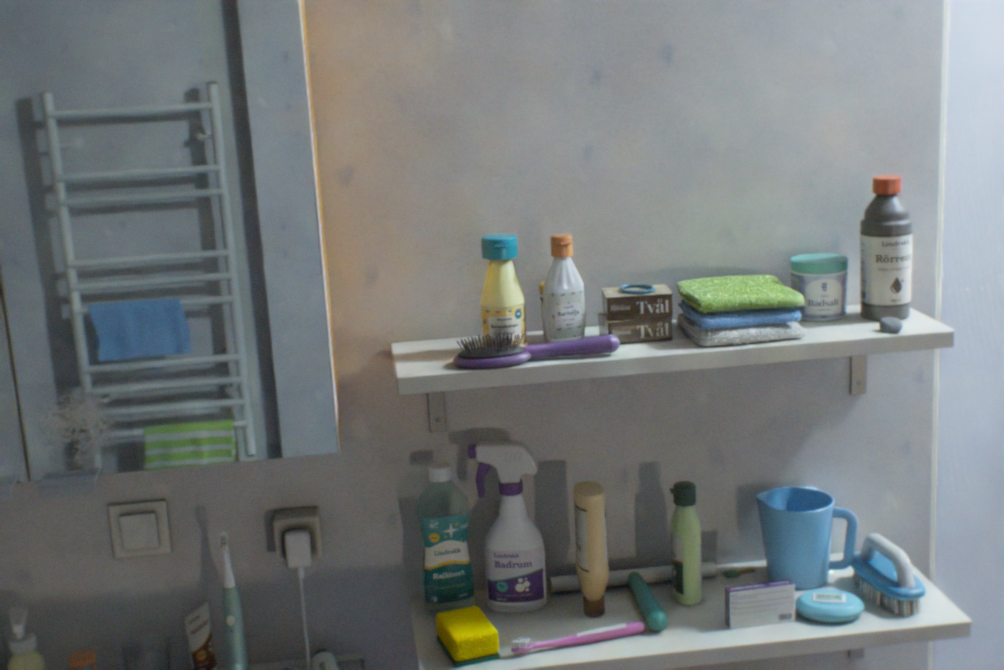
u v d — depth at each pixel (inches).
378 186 72.57
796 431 78.95
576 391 76.69
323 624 78.09
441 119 72.16
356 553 77.33
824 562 76.22
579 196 74.07
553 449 77.34
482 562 78.43
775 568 76.71
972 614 89.85
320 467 75.86
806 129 74.78
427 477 76.79
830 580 77.31
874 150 75.55
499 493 77.56
